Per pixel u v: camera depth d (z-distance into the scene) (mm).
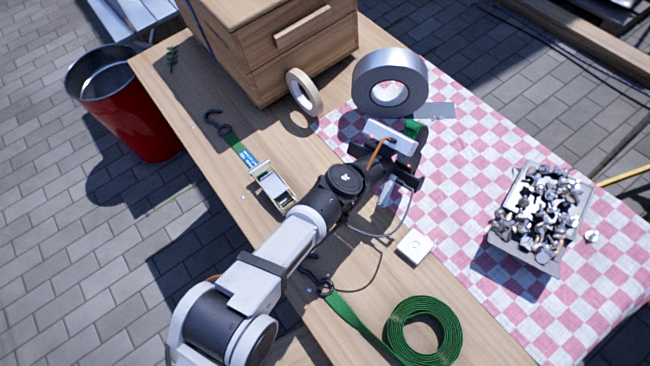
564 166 749
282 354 690
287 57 821
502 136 801
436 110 853
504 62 1905
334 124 865
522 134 795
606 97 1736
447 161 787
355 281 687
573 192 663
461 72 1903
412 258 680
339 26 852
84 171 1851
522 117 1732
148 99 1551
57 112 2072
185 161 1814
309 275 694
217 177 830
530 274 659
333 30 849
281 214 754
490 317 633
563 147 1634
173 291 1505
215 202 1685
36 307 1533
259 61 782
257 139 870
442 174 773
